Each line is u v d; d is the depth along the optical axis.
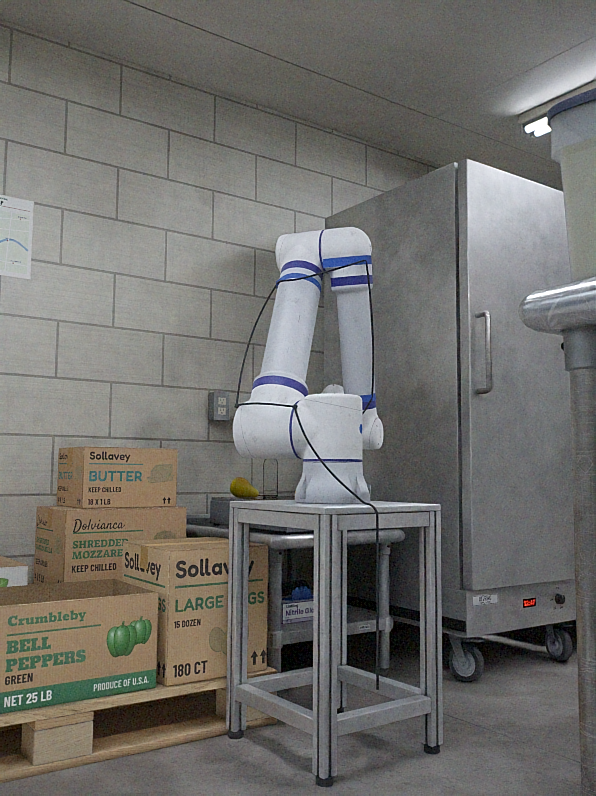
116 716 2.180
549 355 2.823
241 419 2.072
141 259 2.908
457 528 2.565
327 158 3.476
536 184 2.857
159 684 1.991
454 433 2.604
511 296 2.723
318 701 1.732
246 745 1.958
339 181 3.507
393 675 2.645
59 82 2.775
